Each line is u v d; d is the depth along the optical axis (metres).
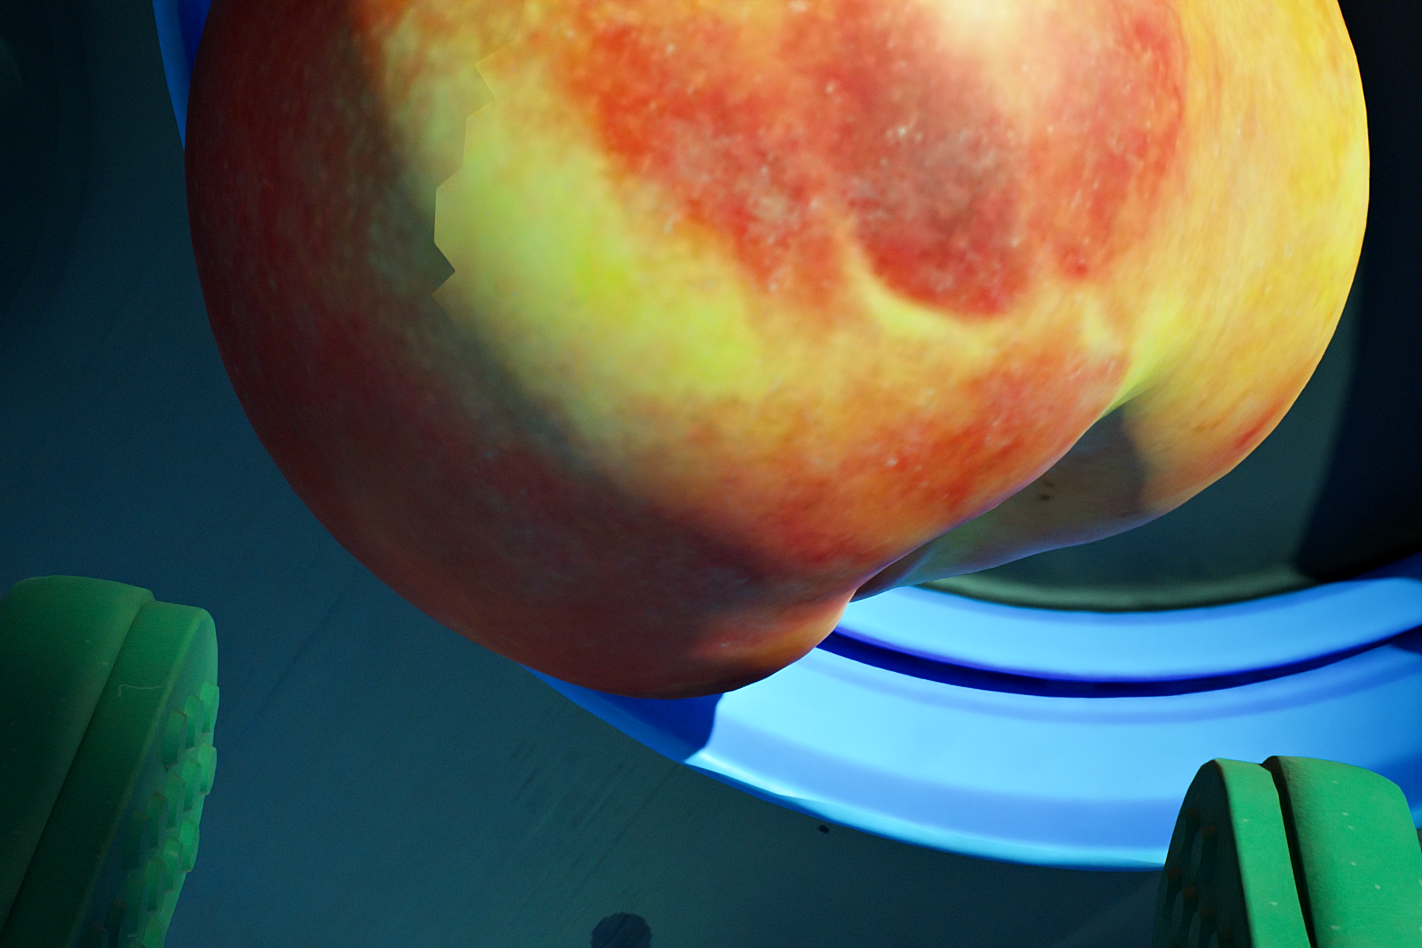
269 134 0.184
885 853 0.299
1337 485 0.276
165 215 0.271
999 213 0.171
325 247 0.181
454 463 0.182
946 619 0.276
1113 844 0.260
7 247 0.273
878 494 0.180
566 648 0.195
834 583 0.189
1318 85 0.199
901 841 0.259
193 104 0.198
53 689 0.129
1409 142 0.258
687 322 0.170
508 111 0.170
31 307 0.276
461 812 0.299
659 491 0.178
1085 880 0.299
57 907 0.117
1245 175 0.190
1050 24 0.172
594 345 0.172
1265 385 0.205
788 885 0.301
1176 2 0.181
